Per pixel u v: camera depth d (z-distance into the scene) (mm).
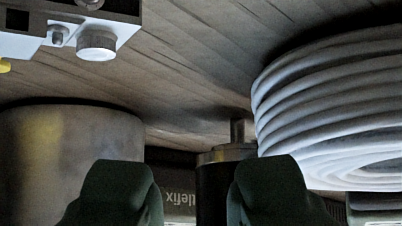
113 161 155
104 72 341
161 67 335
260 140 320
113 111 395
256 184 147
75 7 192
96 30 203
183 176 530
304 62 279
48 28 194
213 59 324
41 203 369
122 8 199
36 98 388
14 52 199
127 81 357
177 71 342
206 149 545
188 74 347
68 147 377
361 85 259
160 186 513
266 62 329
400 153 267
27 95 381
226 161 403
